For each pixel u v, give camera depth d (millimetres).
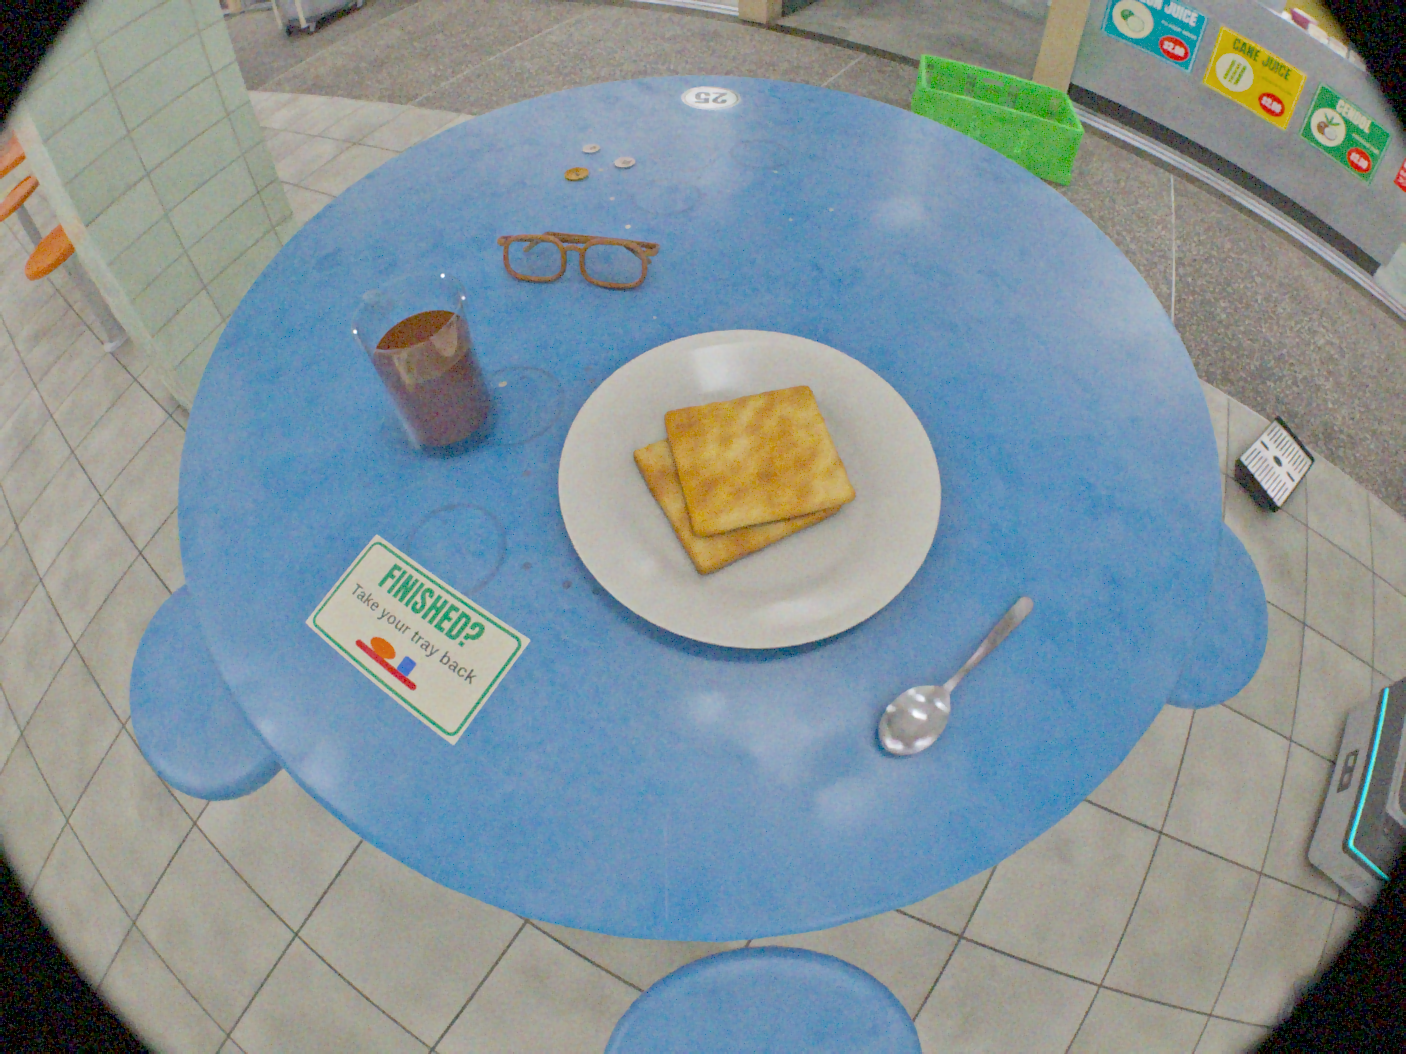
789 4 2820
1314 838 832
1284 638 1120
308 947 834
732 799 335
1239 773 974
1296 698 1041
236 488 437
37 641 1085
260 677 361
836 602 376
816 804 332
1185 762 1002
